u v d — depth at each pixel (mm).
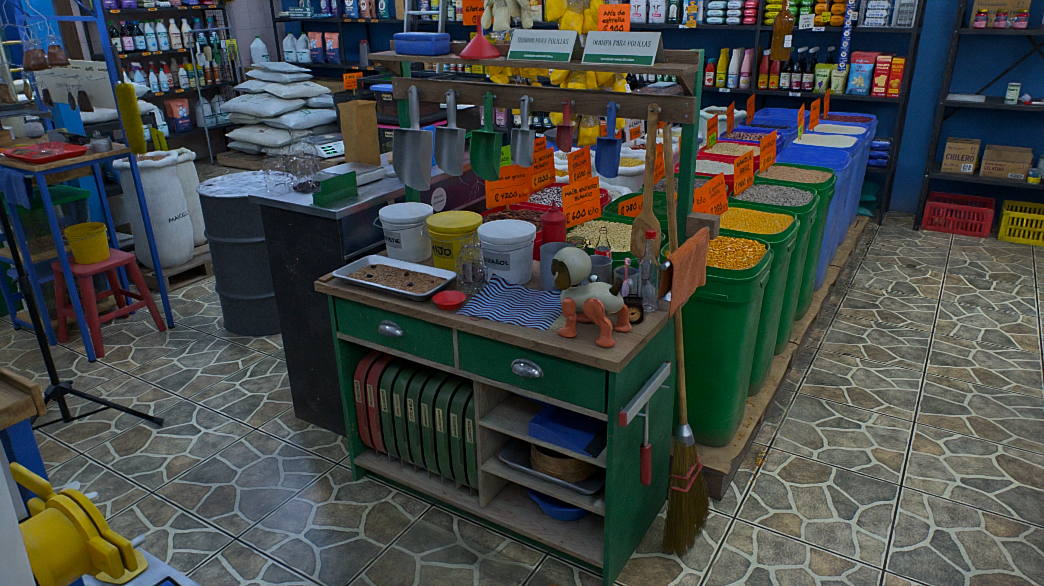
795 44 5340
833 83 4948
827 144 3818
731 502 2449
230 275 3544
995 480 2530
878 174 5348
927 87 4996
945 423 2853
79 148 3282
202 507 2473
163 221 4115
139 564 1067
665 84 5111
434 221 2295
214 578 2177
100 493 2550
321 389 2810
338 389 2752
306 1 7340
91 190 4041
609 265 2105
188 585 1032
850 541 2272
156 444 2816
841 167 3482
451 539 2311
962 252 4570
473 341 2039
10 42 10488
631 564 2199
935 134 4708
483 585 2134
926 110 5047
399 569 2197
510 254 2160
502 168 2811
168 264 4221
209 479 2611
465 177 2977
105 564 476
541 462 2152
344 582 2153
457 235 2239
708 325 2350
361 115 2816
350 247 2479
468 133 5523
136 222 4097
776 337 2908
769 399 2820
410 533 2339
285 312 2761
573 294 1875
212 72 7333
